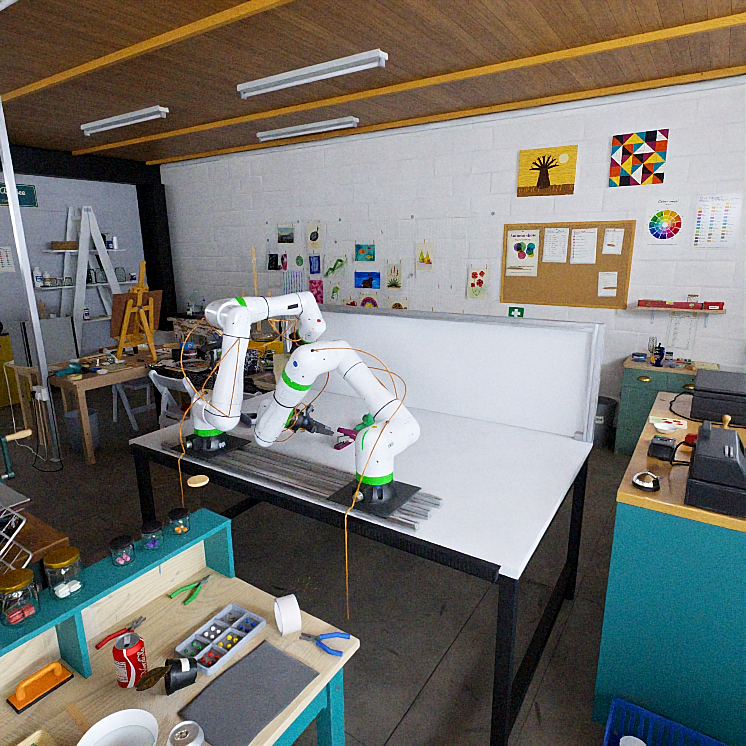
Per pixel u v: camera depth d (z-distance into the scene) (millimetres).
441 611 2497
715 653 1627
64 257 6546
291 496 1895
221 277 7128
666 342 4249
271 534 3175
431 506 1804
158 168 7350
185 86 3745
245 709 1122
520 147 4571
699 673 1667
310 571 2812
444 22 2701
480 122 4695
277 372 2647
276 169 6180
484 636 2336
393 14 2601
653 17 2665
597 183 4290
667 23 2740
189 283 7544
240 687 1178
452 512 1765
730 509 1527
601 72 3524
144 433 4906
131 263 7309
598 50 3006
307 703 1158
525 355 2478
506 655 1547
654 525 1648
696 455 1558
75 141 5665
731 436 1692
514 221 4736
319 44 2982
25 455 4415
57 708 1132
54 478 3971
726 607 1581
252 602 1462
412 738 1858
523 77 3615
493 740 1643
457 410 2744
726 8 2570
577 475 2192
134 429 5005
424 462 2170
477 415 2686
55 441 4274
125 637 1180
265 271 6637
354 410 2856
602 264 4386
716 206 3872
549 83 3758
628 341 4411
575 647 2267
